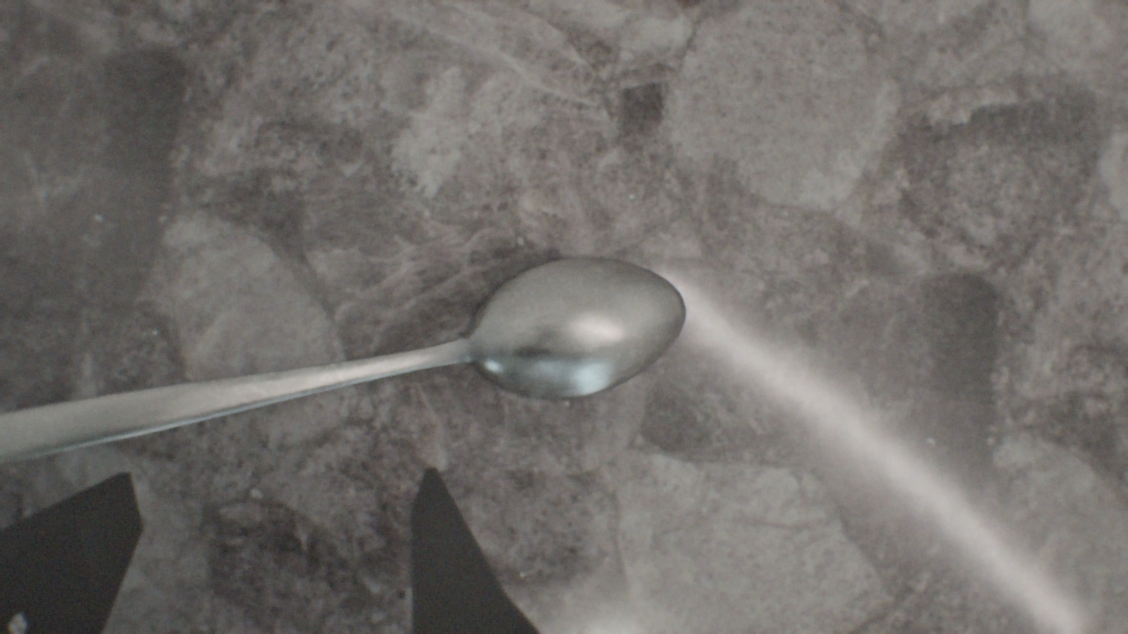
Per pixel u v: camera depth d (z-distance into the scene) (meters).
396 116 0.177
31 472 0.166
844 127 0.182
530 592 0.169
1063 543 0.176
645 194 0.178
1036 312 0.180
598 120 0.179
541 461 0.172
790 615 0.171
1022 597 0.174
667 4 0.182
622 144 0.179
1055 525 0.176
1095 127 0.185
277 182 0.174
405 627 0.167
